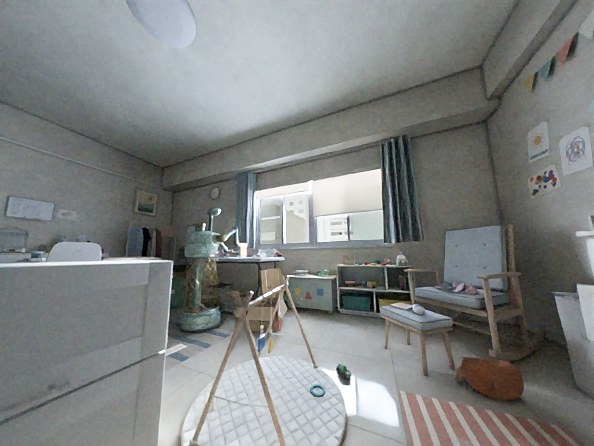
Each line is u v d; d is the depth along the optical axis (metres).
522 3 1.517
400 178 2.521
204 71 2.120
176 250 4.326
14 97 2.438
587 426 0.801
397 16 1.647
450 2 1.559
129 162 3.802
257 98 2.492
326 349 1.476
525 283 1.810
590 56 1.184
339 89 2.369
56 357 0.514
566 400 0.943
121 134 3.196
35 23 1.671
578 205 1.307
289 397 0.954
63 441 0.516
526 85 1.629
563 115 1.367
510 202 1.936
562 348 1.455
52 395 0.500
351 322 2.059
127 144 3.481
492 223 2.112
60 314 0.525
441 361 1.296
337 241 2.924
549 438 0.748
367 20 1.673
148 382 0.699
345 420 0.825
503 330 1.804
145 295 0.714
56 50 1.890
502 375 0.959
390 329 1.856
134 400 0.663
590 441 0.738
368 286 2.458
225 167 3.563
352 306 2.338
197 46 1.867
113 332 0.624
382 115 2.465
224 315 2.346
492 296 1.379
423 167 2.459
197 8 1.581
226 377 1.116
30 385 0.471
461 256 1.808
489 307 1.261
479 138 2.251
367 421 0.836
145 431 0.681
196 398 0.955
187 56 1.959
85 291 0.571
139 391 0.673
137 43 1.835
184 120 2.882
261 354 1.412
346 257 2.498
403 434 0.774
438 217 2.327
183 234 4.291
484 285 1.283
